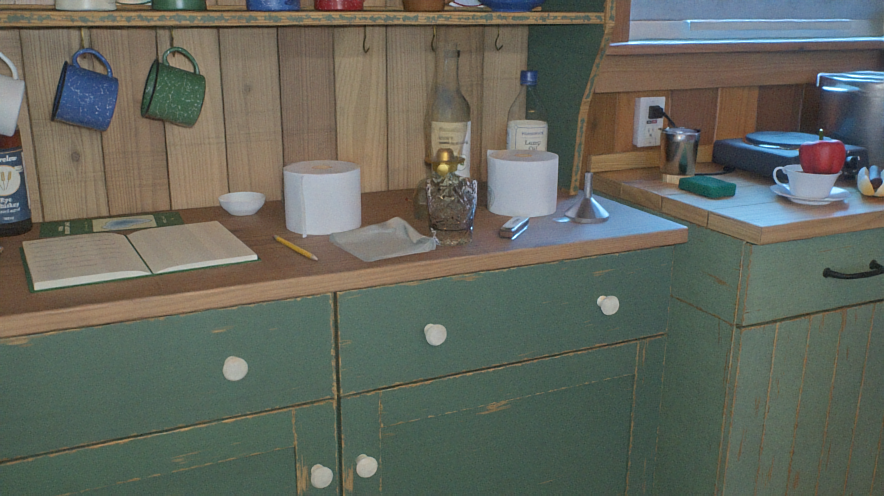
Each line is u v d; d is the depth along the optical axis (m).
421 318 1.313
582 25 1.612
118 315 1.102
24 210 1.396
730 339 1.595
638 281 1.483
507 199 1.540
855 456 1.824
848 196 1.642
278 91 1.597
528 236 1.415
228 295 1.158
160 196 1.555
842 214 1.580
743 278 1.550
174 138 1.539
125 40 1.461
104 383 1.130
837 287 1.652
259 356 1.214
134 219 1.494
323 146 1.663
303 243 1.364
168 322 1.145
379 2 1.635
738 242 1.547
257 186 1.628
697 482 1.731
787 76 2.133
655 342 1.538
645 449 1.600
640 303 1.498
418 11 1.454
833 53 2.180
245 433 1.237
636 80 1.939
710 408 1.669
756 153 1.866
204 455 1.219
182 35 1.498
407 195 1.707
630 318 1.497
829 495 1.821
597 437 1.550
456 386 1.376
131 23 1.212
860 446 1.822
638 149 2.016
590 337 1.469
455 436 1.411
